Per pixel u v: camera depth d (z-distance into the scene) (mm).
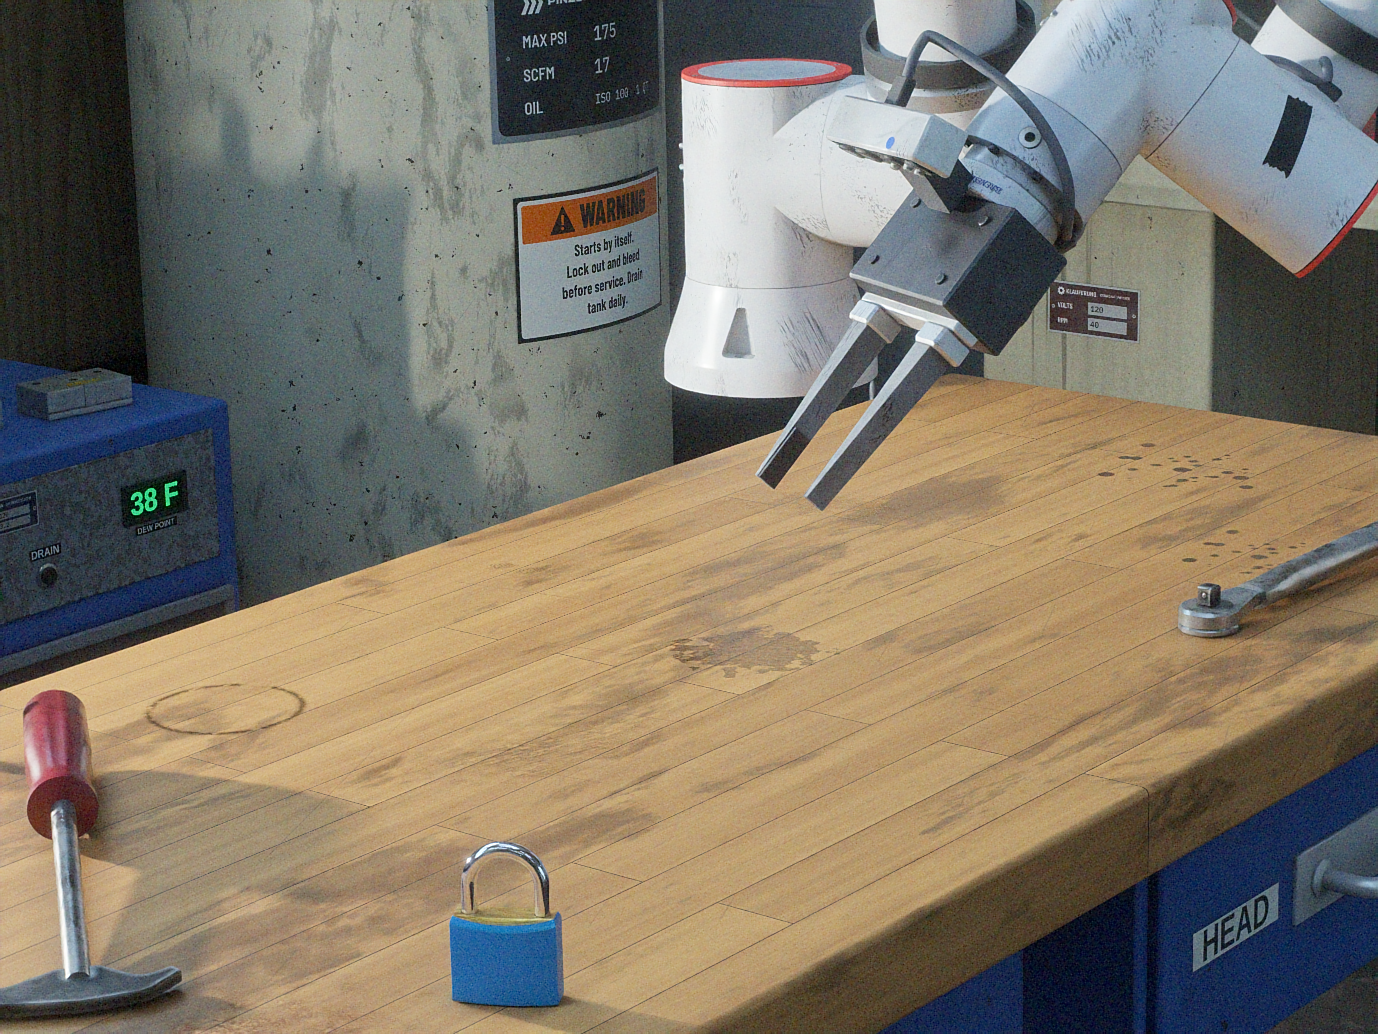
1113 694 1674
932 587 1858
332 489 3704
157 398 3474
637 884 1442
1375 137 3629
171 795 1562
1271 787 1639
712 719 1650
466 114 3604
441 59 3582
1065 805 1524
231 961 1371
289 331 3669
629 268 3783
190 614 3451
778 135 2265
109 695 1706
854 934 1384
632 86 3744
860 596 1845
